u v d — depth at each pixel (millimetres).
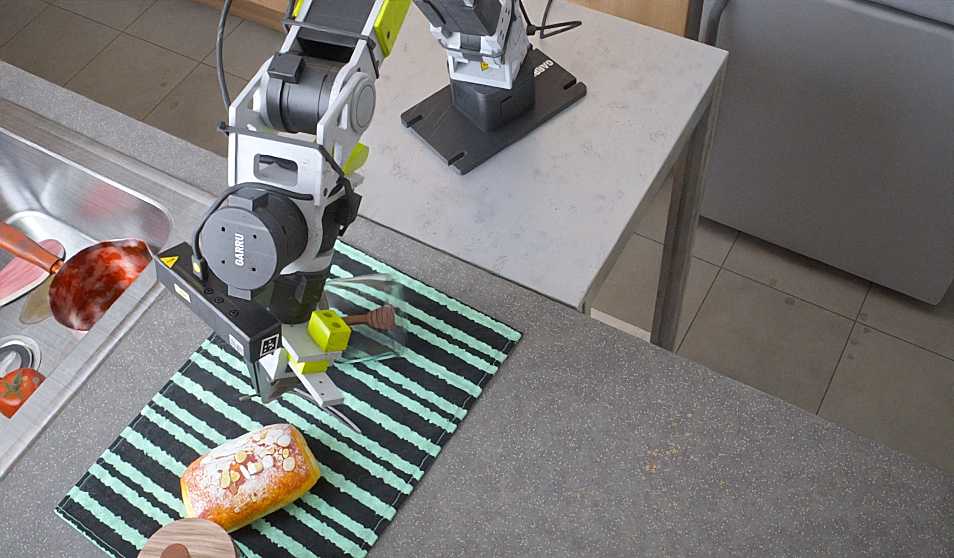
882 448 877
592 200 1111
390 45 739
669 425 909
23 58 2703
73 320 1228
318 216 691
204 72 2601
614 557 840
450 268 1035
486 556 850
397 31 747
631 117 1181
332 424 934
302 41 724
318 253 757
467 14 950
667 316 1714
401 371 962
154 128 1196
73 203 1263
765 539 838
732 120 1842
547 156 1155
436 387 948
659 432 905
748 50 1692
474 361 962
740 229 2073
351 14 721
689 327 2018
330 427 932
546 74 1222
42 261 1212
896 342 1956
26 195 1329
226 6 785
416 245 1057
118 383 985
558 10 1306
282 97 693
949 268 1829
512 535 859
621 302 2068
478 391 942
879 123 1659
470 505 879
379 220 1119
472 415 932
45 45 2728
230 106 674
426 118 1194
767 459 881
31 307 1256
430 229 1105
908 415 1861
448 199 1129
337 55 750
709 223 2170
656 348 958
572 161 1147
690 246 1565
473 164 1147
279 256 650
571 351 964
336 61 748
